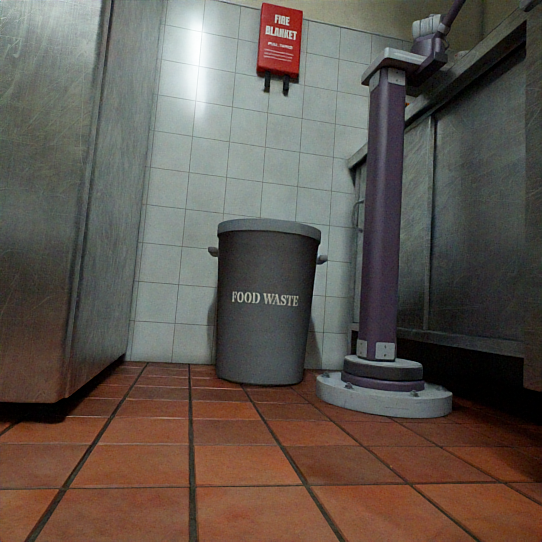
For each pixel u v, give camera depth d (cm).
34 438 63.4
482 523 46.7
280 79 170.5
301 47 173.6
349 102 176.0
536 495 55.5
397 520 46.0
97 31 75.9
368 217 114.3
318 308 165.3
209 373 134.9
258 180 164.9
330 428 80.8
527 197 61.9
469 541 42.7
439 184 115.6
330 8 178.6
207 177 160.8
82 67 74.7
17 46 72.7
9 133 71.2
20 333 68.9
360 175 167.5
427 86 124.3
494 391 140.0
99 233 88.6
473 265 98.7
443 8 190.4
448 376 169.5
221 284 128.1
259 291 119.9
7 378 67.9
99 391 98.1
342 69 176.6
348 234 170.7
